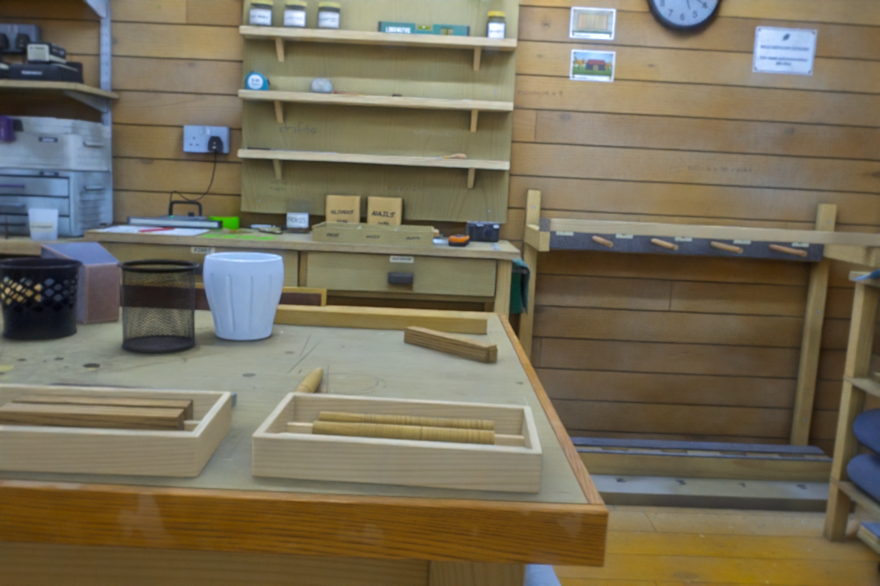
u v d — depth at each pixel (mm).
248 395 736
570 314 2807
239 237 2354
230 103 2685
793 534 2334
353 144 2648
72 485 513
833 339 2829
